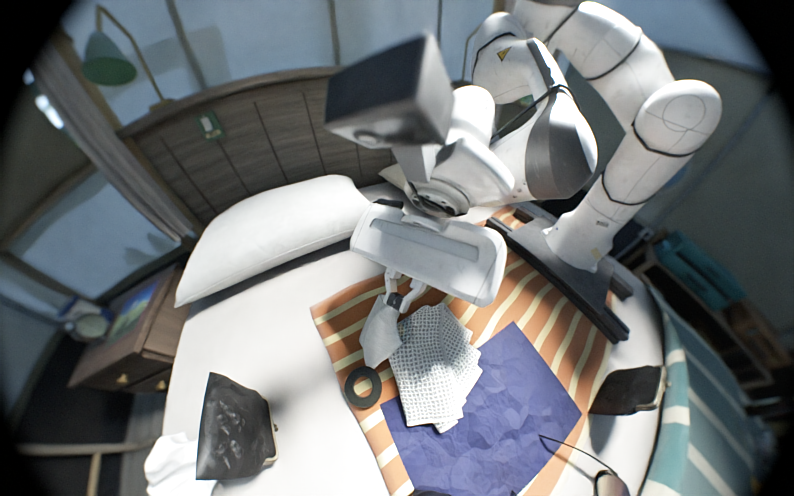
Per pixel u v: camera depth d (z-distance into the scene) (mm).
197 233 409
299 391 195
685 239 356
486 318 274
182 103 173
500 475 121
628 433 106
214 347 220
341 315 281
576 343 224
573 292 272
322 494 112
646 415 110
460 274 142
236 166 384
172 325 312
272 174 473
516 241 353
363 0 233
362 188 677
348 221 349
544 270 327
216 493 80
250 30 183
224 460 70
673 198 455
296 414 174
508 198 178
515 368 211
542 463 120
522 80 130
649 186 123
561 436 136
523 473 117
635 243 774
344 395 196
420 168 109
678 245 391
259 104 306
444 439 158
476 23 369
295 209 313
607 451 103
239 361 211
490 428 161
